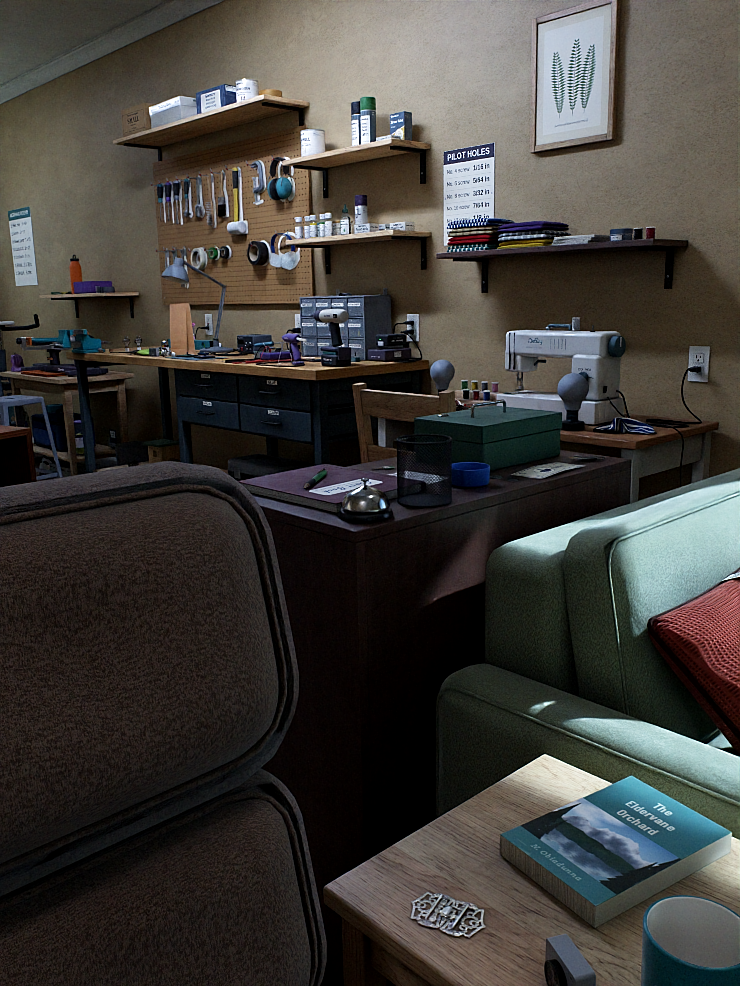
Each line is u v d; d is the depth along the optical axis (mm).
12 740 453
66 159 5849
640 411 3019
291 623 1414
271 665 594
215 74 4482
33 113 6099
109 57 5223
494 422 1658
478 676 1334
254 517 618
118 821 533
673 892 876
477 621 1480
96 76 5374
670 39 2727
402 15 3506
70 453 5370
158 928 527
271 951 580
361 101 3557
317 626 1363
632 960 788
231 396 3772
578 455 1795
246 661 563
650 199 2864
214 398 3874
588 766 1149
